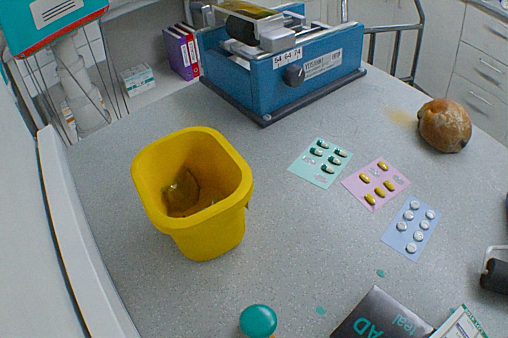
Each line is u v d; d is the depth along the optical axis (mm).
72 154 511
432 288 295
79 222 340
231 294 323
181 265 352
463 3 1324
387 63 2069
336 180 423
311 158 456
